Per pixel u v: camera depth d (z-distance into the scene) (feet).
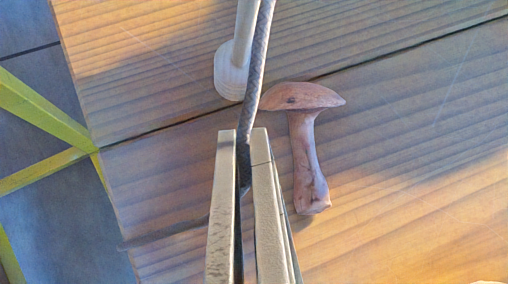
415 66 0.700
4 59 3.095
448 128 0.689
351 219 0.653
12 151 3.006
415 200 0.666
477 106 0.699
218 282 0.221
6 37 3.123
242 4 0.421
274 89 0.601
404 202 0.664
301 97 0.562
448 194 0.673
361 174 0.665
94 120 0.642
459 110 0.696
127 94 0.652
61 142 3.045
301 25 0.694
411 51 0.704
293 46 0.687
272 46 0.684
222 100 0.663
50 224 2.956
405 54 0.702
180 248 0.625
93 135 0.639
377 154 0.672
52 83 3.102
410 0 0.717
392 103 0.687
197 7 0.683
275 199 0.289
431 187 0.672
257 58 0.350
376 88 0.689
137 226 0.624
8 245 0.918
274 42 0.685
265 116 0.666
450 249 0.660
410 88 0.694
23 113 1.661
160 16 0.675
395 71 0.696
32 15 3.164
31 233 2.936
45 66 3.116
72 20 0.662
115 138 0.643
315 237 0.644
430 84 0.698
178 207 0.633
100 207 3.002
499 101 0.704
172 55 0.667
